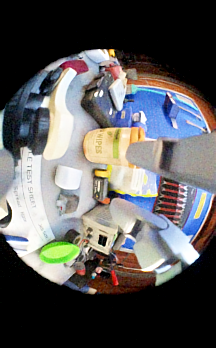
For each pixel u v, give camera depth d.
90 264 0.397
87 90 0.117
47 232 0.095
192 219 0.248
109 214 0.286
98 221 0.222
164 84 0.339
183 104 0.274
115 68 0.107
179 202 0.333
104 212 0.297
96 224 0.215
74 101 0.116
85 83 0.106
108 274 0.315
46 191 0.112
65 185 0.113
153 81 0.406
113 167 0.400
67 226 0.166
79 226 0.227
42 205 0.099
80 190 0.225
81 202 0.235
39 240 0.064
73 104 0.119
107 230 0.200
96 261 0.470
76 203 0.170
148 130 0.447
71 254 0.115
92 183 0.292
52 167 0.123
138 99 0.473
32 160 0.078
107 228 0.201
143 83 0.477
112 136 0.164
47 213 0.109
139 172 0.353
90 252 0.308
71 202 0.153
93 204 0.324
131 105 0.498
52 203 0.125
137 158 0.050
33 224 0.067
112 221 0.238
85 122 0.184
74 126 0.152
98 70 0.098
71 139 0.156
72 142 0.162
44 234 0.084
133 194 0.387
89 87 0.113
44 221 0.096
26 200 0.066
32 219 0.069
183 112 0.300
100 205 0.359
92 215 0.257
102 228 0.207
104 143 0.172
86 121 0.186
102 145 0.175
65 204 0.135
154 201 0.411
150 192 0.388
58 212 0.140
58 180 0.111
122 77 0.176
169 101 0.256
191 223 0.243
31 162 0.076
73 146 0.169
